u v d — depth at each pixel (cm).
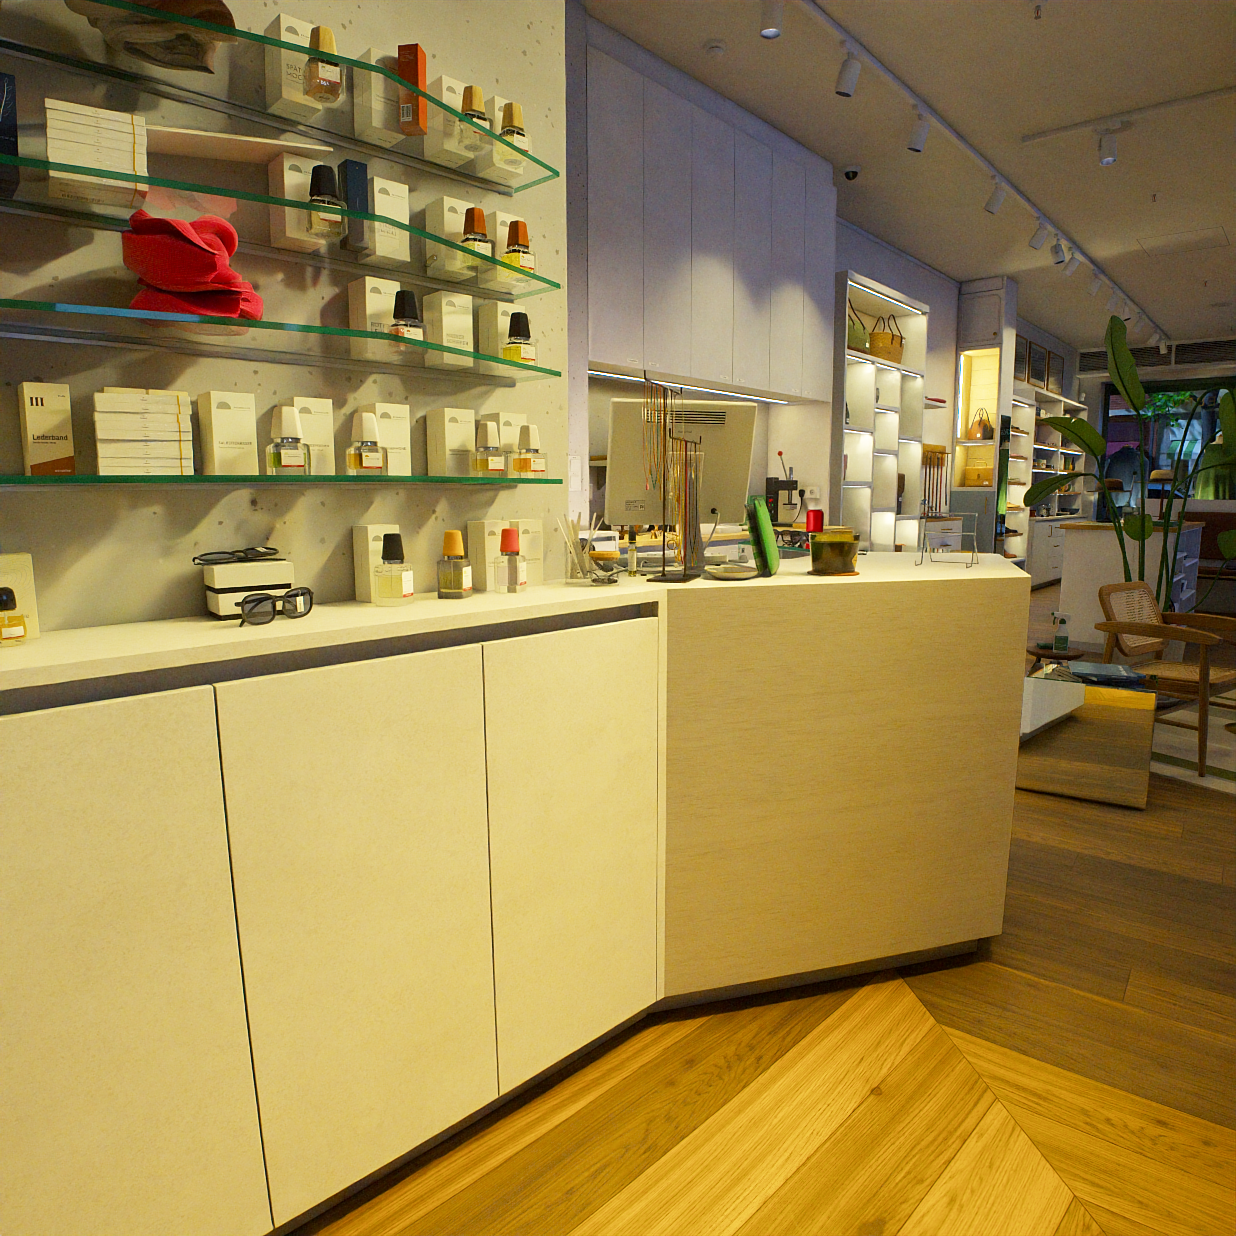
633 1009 162.0
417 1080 126.7
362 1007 118.4
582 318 344.5
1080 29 335.4
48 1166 90.3
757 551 175.4
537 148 156.6
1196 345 1017.6
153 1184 99.1
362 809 115.3
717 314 414.2
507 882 135.5
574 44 325.1
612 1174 130.9
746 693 163.2
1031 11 323.9
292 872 108.8
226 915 103.0
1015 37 344.3
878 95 402.3
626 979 159.5
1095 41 344.2
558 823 142.3
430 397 146.2
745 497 195.9
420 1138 128.2
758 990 180.5
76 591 109.8
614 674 148.0
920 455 638.2
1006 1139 136.4
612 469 185.2
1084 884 228.7
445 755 124.3
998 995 178.0
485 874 132.1
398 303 127.8
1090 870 237.2
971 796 182.2
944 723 177.2
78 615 110.3
